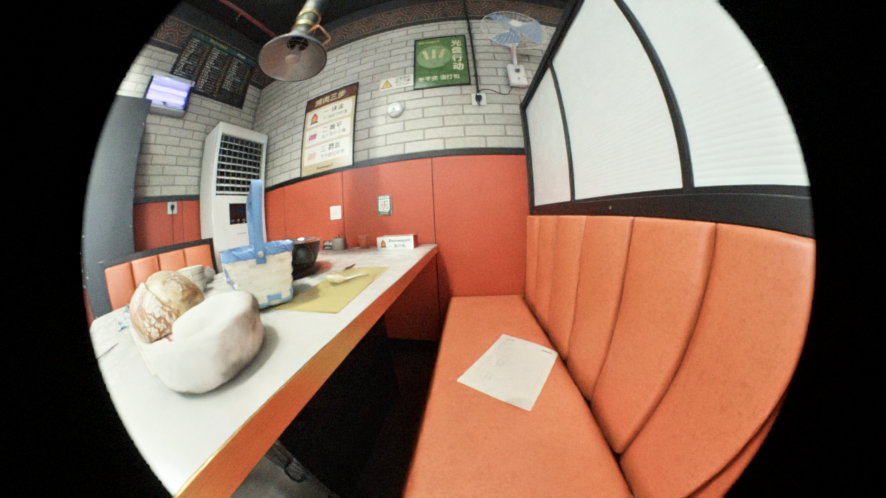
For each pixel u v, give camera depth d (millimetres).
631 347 251
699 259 134
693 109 103
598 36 225
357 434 478
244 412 78
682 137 143
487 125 1054
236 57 602
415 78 1024
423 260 772
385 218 1197
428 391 486
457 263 1201
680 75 93
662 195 219
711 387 64
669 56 91
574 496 129
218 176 778
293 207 1249
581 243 499
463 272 1207
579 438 252
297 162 1191
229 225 917
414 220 1183
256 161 1104
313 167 1181
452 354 627
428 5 875
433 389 479
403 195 1165
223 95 692
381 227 1209
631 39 145
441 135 1087
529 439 285
